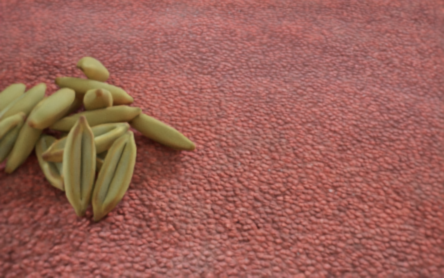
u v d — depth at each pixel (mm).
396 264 535
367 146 651
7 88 654
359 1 892
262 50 782
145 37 791
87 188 557
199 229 554
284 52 781
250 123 671
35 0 849
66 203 570
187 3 863
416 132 673
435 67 772
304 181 607
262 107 693
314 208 580
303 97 711
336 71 754
